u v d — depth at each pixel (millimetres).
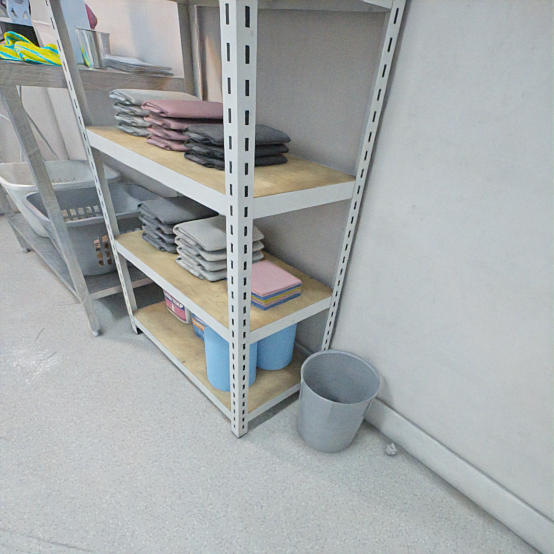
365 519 986
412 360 1019
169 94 1027
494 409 894
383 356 1095
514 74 609
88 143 1029
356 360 1120
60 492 965
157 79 1124
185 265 1100
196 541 901
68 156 2395
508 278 744
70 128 2157
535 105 606
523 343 776
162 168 793
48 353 1375
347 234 942
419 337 969
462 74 659
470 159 704
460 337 880
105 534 894
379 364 1121
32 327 1485
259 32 933
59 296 1677
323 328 1211
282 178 793
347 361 1139
